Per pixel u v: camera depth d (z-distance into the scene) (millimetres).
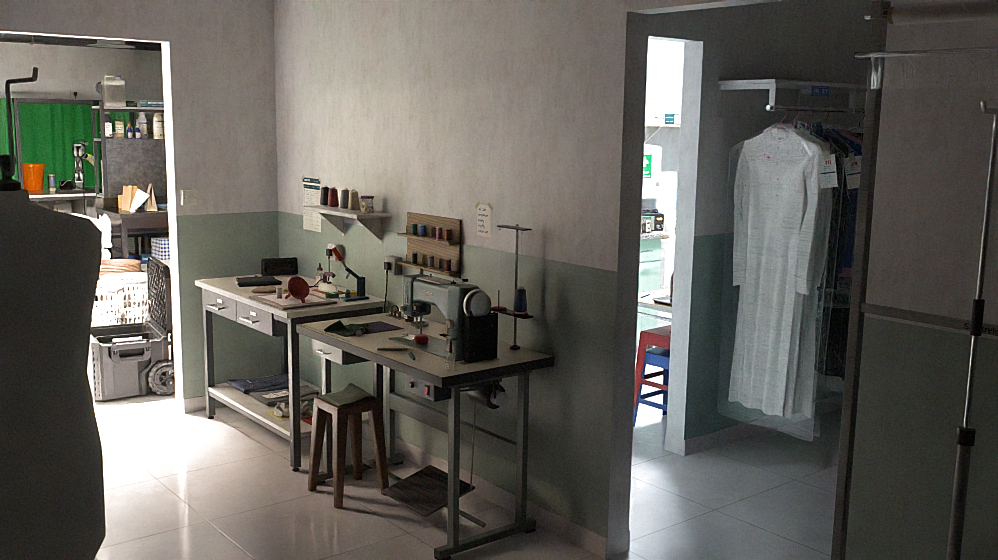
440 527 4093
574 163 3768
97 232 2678
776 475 4768
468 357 3791
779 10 5020
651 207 7884
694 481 4669
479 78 4181
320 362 5556
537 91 3897
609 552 3833
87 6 4976
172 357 6068
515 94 4005
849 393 2701
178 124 5355
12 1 4756
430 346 4053
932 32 2628
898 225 2755
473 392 3998
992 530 2624
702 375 5034
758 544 3979
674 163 7987
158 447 5022
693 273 4874
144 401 5826
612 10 3538
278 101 5669
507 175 4093
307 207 5087
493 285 4236
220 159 5535
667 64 7771
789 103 5185
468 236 4346
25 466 2533
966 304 2624
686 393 4971
